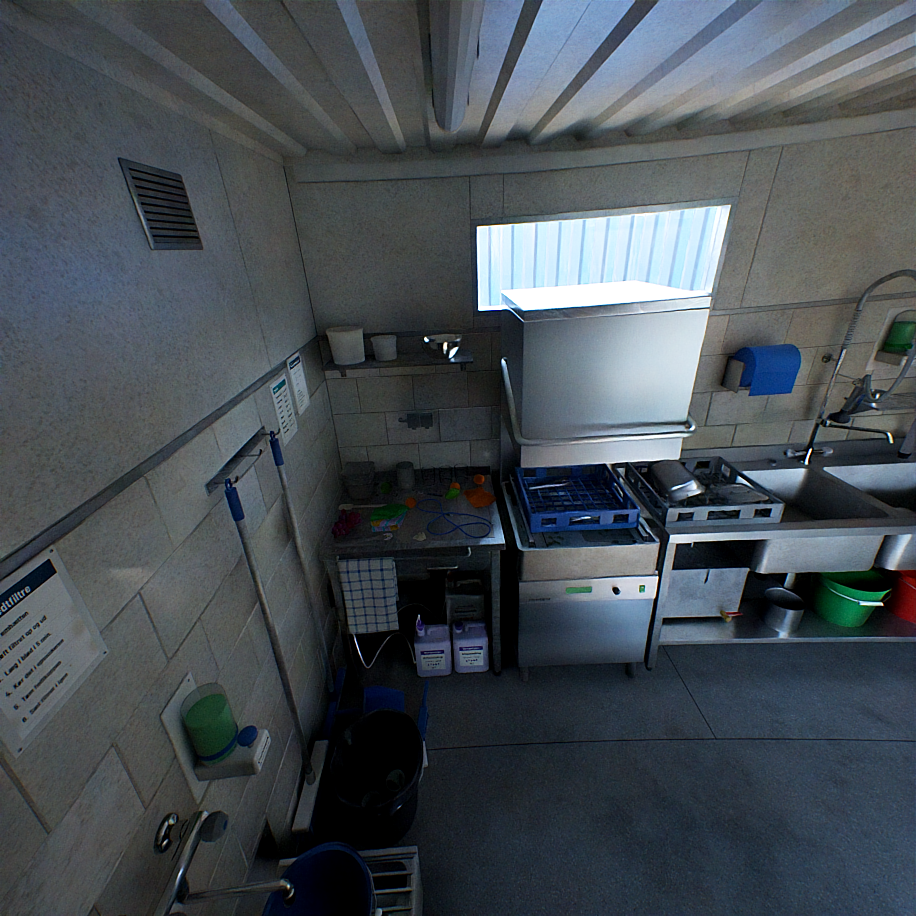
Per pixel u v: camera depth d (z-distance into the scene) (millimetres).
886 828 1877
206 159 1362
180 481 1107
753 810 1913
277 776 1600
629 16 939
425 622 2826
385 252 2166
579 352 1645
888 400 2474
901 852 1816
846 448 2662
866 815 1910
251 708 1419
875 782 2011
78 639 812
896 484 2631
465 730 2212
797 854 1798
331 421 2483
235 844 1321
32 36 836
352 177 2003
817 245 2232
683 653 2559
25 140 798
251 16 873
